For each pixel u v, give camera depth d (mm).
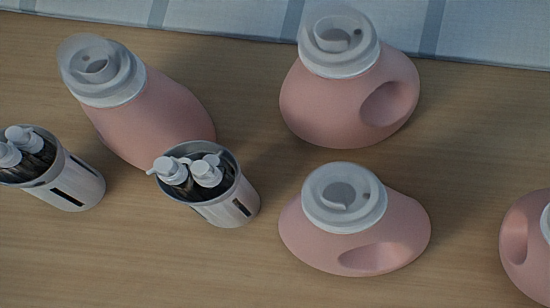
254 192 828
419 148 855
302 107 764
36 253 864
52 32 921
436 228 834
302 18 894
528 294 771
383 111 805
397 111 809
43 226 870
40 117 899
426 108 864
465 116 858
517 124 852
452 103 863
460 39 873
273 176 861
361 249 765
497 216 831
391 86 803
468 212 835
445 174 846
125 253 855
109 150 883
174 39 907
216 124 880
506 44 867
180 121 770
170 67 899
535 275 714
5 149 695
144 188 870
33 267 860
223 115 881
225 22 901
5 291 857
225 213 790
